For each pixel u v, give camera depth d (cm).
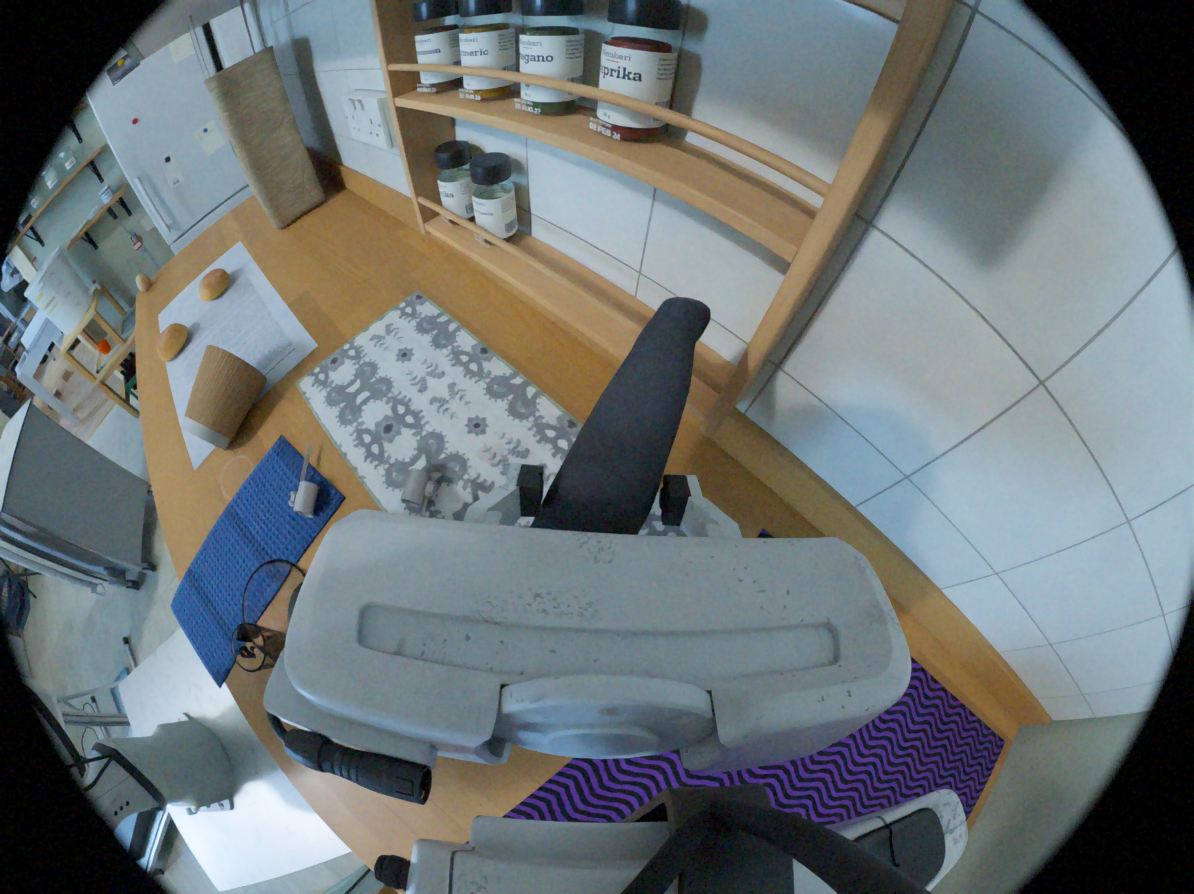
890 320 20.9
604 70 16.8
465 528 13.0
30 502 39.5
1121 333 7.7
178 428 39.9
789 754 9.1
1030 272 11.4
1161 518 7.2
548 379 46.0
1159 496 7.3
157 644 89.7
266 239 59.3
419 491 37.0
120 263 101.7
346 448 40.6
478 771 27.8
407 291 51.7
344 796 24.4
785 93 15.3
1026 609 21.8
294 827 30.2
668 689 7.9
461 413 43.4
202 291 48.0
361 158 54.7
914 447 25.3
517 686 8.3
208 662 27.5
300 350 46.4
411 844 23.1
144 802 13.4
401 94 27.4
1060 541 16.6
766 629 10.5
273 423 41.4
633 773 28.5
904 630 34.6
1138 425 8.2
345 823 22.9
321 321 48.9
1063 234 8.5
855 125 14.1
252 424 41.1
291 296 51.3
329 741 7.6
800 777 27.8
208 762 28.8
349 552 11.4
